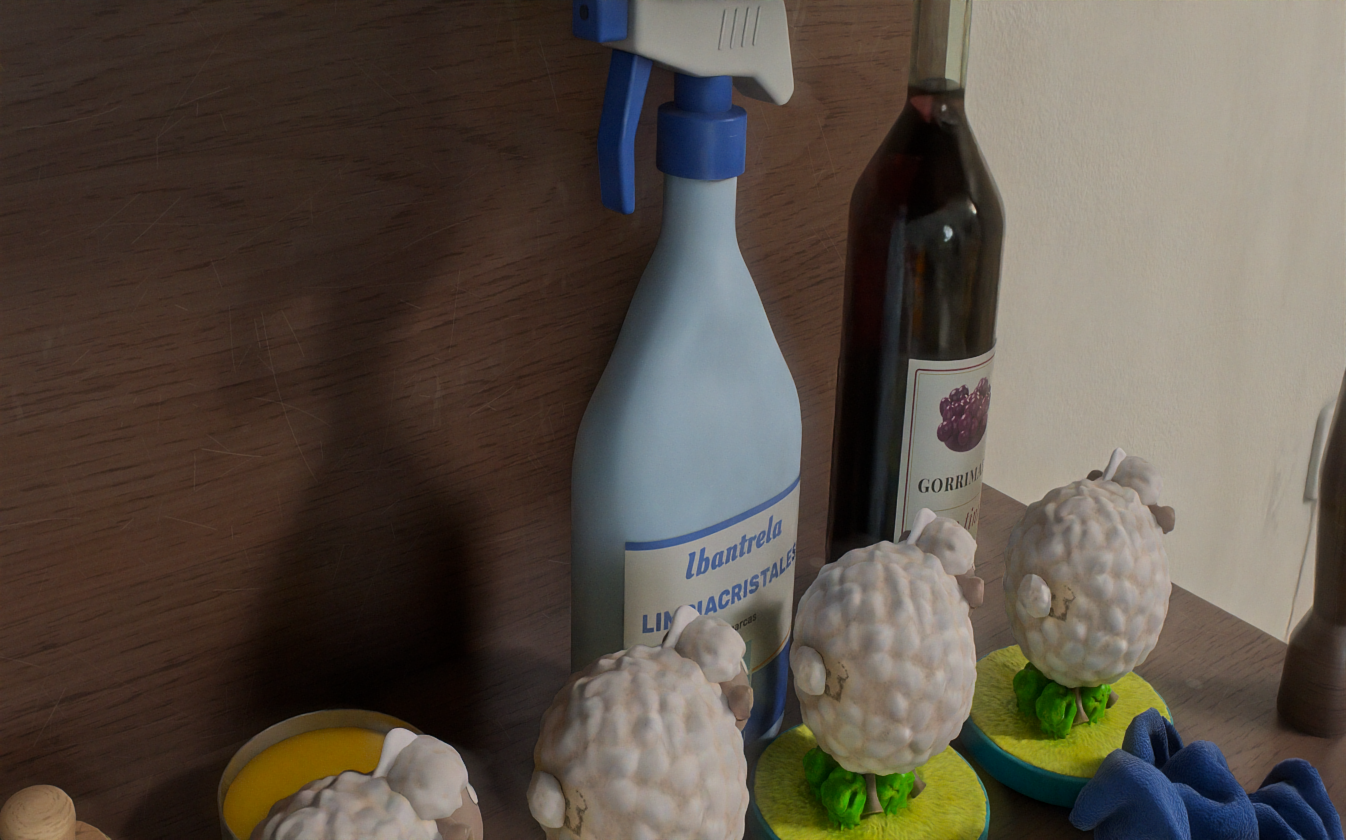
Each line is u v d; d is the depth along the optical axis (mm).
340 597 584
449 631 628
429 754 378
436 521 608
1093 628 537
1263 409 1205
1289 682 602
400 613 607
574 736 419
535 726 591
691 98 484
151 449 511
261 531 551
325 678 590
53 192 461
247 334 526
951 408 598
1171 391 1076
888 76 724
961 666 488
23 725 501
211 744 560
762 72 496
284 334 536
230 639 554
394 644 609
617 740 413
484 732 585
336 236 540
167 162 487
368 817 363
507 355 610
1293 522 1323
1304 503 1331
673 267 498
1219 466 1171
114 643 519
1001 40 823
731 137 485
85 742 521
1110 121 922
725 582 524
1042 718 563
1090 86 897
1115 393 1017
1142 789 453
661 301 497
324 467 563
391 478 586
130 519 512
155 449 512
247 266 518
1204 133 1012
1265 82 1060
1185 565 1175
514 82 576
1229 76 1018
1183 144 995
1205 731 598
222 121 497
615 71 465
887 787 516
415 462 592
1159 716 524
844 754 498
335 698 596
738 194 676
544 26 578
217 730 560
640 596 504
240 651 558
